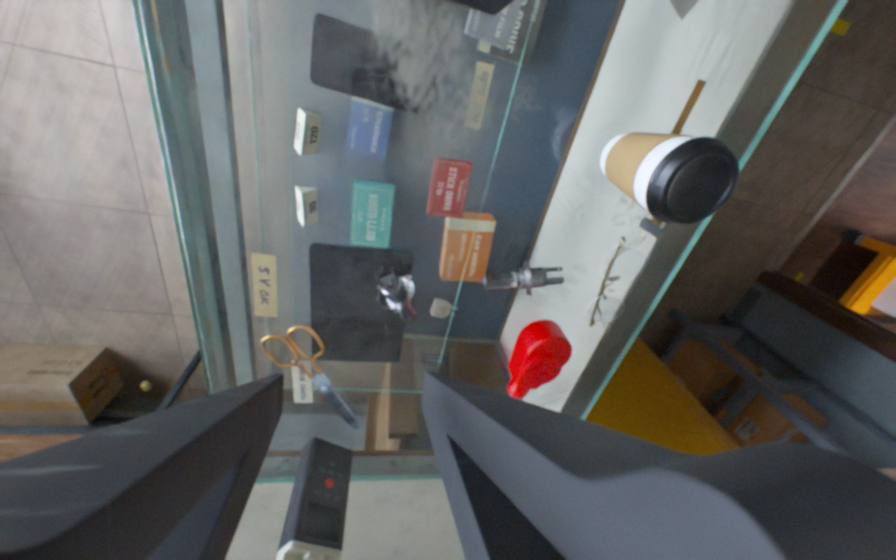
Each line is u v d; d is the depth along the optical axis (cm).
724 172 24.8
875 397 133.7
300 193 46.0
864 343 137.4
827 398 147.3
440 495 63.6
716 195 25.6
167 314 141.4
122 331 142.3
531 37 56.7
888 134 145.1
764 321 173.9
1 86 96.6
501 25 40.7
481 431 5.8
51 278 126.7
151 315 140.4
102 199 115.4
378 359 66.1
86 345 143.3
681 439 94.6
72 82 98.4
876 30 122.4
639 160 27.1
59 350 139.0
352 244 70.9
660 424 98.2
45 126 102.8
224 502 5.4
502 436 5.2
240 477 5.8
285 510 58.9
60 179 110.6
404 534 69.7
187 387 162.7
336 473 47.2
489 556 5.4
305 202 47.1
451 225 70.2
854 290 164.8
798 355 158.8
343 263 54.4
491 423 5.5
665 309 181.0
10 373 127.0
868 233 173.2
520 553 5.5
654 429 96.7
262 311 37.5
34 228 117.0
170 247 127.0
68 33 93.0
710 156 24.1
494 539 5.6
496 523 5.9
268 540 63.3
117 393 158.7
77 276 127.7
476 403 6.3
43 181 110.2
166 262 129.8
